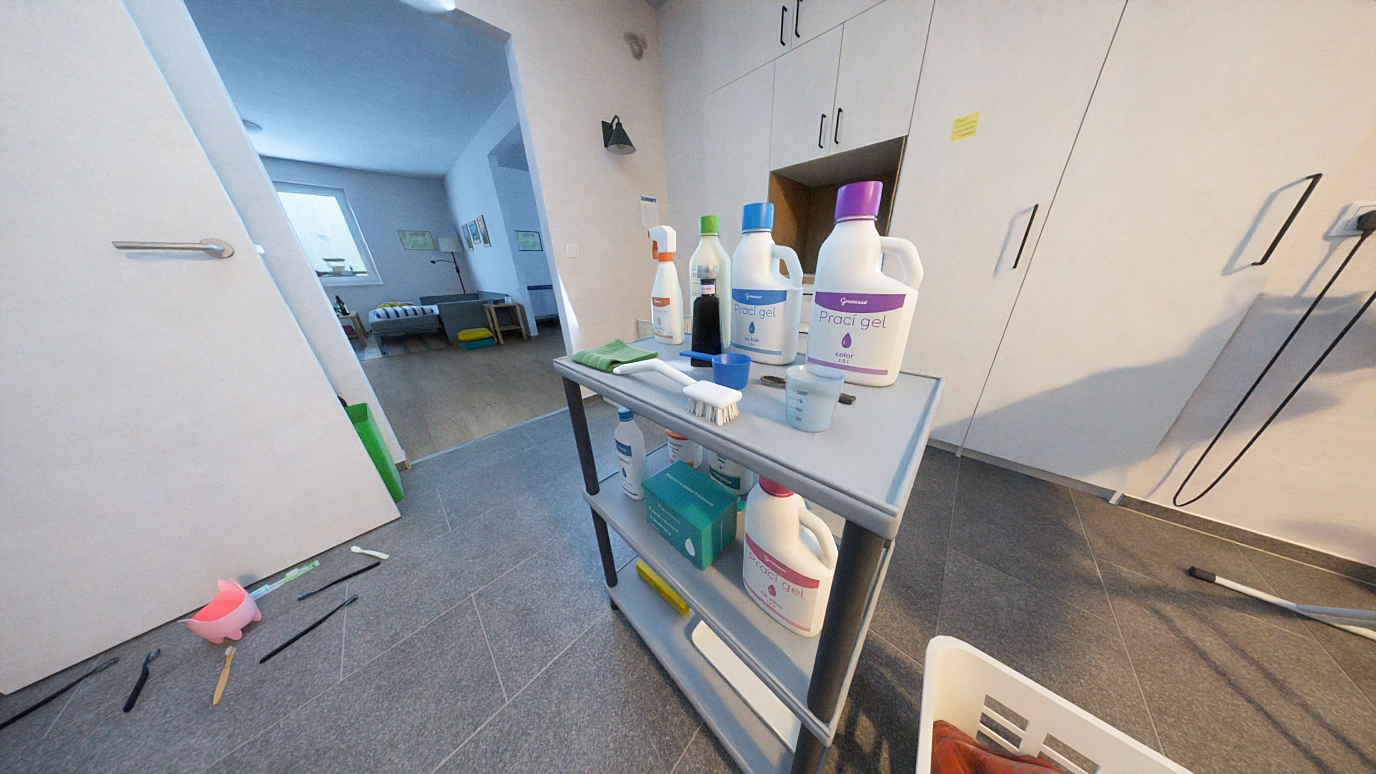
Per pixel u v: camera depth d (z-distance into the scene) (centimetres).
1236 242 87.8
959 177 122.3
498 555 106.7
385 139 366.7
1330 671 71.3
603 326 219.9
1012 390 130.1
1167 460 108.7
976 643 78.4
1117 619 82.7
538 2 150.2
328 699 71.5
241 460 91.5
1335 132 75.4
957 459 150.8
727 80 174.7
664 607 79.7
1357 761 58.7
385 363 345.5
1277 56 77.3
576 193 184.6
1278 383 90.7
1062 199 106.6
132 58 68.2
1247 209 85.4
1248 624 80.7
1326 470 89.6
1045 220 111.8
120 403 75.8
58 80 63.4
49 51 62.3
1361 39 70.8
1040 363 122.0
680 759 61.4
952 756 54.9
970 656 55.5
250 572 97.6
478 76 254.5
